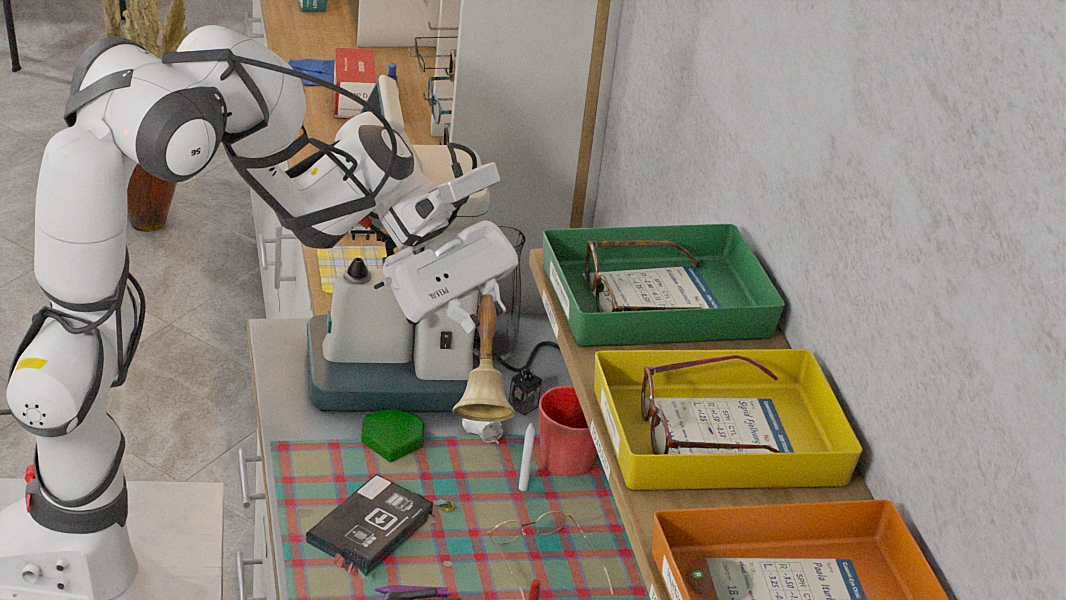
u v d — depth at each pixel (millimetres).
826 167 1902
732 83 2202
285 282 3819
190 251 4827
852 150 1830
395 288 2322
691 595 1651
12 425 4153
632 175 2664
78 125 2039
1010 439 1495
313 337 2794
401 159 2293
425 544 2457
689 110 2379
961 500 1589
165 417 4192
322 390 2684
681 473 1774
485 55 2728
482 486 2567
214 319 4548
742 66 2164
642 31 2594
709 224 2147
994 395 1523
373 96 2587
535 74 2750
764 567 1685
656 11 2521
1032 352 1455
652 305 2073
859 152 1811
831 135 1886
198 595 2323
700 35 2325
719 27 2247
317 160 2354
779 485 1790
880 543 1715
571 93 2771
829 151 1892
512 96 2768
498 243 2400
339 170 2293
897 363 1726
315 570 2408
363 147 2276
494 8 2687
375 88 2592
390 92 2557
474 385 2293
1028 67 1452
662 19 2493
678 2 2416
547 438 2565
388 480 2540
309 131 3669
